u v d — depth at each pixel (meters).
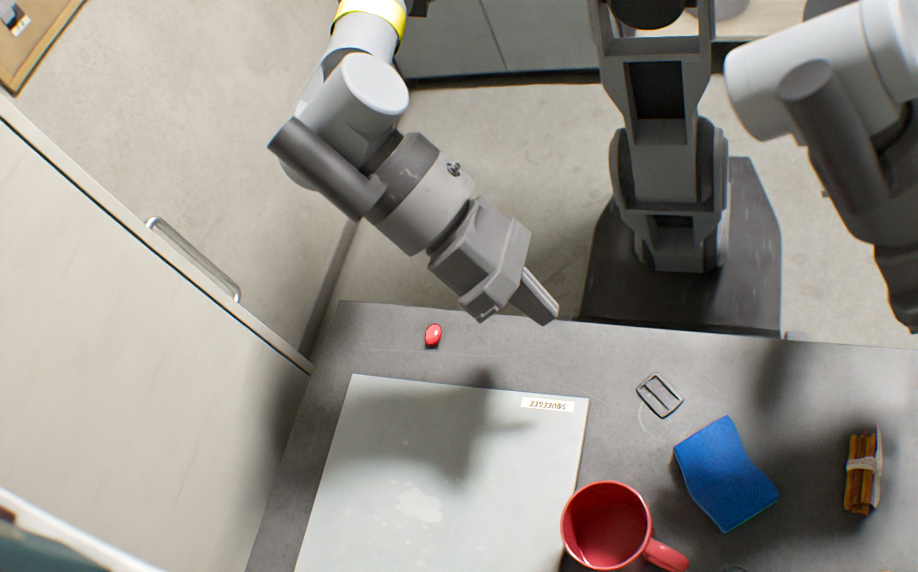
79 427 0.581
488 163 2.083
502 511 0.680
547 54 2.017
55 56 1.109
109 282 0.609
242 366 0.797
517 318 0.801
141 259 0.645
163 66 1.360
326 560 0.715
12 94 1.037
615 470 0.669
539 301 0.605
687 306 1.440
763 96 0.375
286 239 1.810
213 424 0.754
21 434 0.521
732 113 1.864
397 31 0.650
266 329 0.842
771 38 0.375
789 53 0.357
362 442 0.777
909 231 0.380
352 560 0.705
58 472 0.558
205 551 0.743
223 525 0.772
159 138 1.374
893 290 0.426
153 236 0.662
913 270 0.402
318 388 0.847
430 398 0.777
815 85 0.316
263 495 0.843
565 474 0.678
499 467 0.706
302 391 0.913
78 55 1.157
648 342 0.728
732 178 1.562
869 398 0.608
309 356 1.939
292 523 0.761
